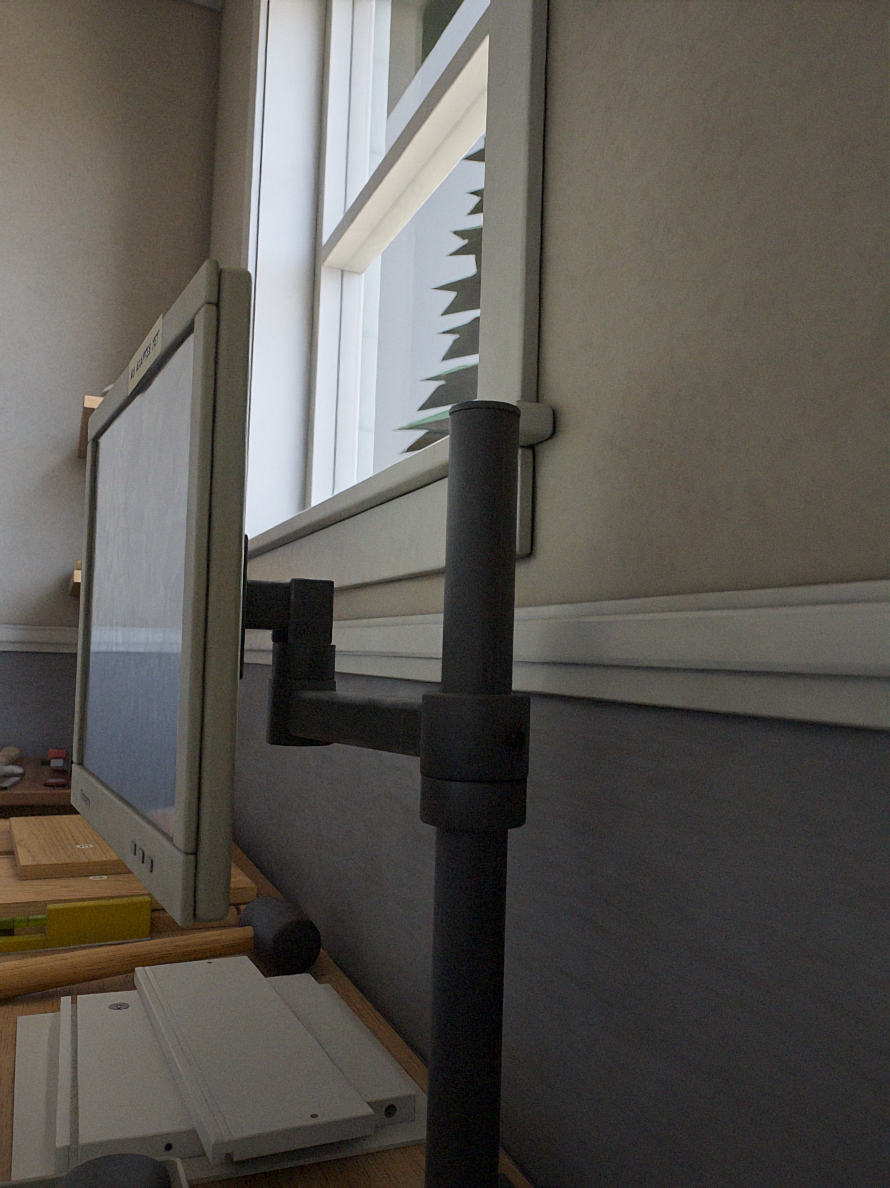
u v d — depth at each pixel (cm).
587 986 49.1
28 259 188.9
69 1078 58.3
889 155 33.9
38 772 163.4
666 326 46.0
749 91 41.2
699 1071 40.6
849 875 33.7
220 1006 67.5
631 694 45.5
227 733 41.2
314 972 84.7
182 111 201.6
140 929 92.2
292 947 82.8
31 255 189.2
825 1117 34.1
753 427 39.8
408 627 72.8
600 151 52.7
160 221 198.8
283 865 111.2
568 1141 50.0
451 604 46.9
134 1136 51.7
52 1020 71.3
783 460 38.0
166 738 45.4
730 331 41.5
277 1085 55.6
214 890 40.7
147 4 199.9
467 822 44.7
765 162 40.0
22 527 186.2
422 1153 54.6
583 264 53.8
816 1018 34.8
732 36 42.5
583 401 52.9
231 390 42.0
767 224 39.7
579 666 50.2
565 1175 50.1
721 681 39.5
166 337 48.3
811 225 37.3
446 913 45.6
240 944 84.0
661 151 47.2
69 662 188.2
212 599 41.2
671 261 45.9
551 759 53.9
